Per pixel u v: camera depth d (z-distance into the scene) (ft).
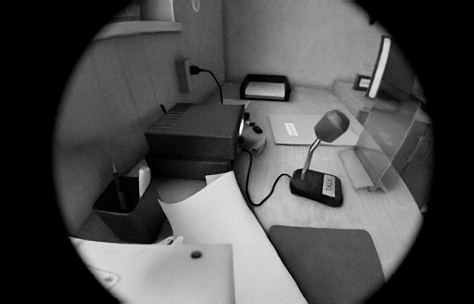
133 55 1.217
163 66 1.621
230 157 1.150
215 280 0.220
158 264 0.259
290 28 2.983
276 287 0.623
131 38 1.152
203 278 0.225
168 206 0.742
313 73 3.406
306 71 3.410
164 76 1.666
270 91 2.984
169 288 0.200
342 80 3.366
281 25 2.980
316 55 3.186
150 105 1.528
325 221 1.011
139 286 0.198
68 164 0.836
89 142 0.973
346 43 2.933
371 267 0.755
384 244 0.861
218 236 0.781
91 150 0.994
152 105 1.556
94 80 0.934
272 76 3.526
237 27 3.130
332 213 1.056
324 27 2.852
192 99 2.363
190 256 0.289
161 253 0.298
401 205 1.075
